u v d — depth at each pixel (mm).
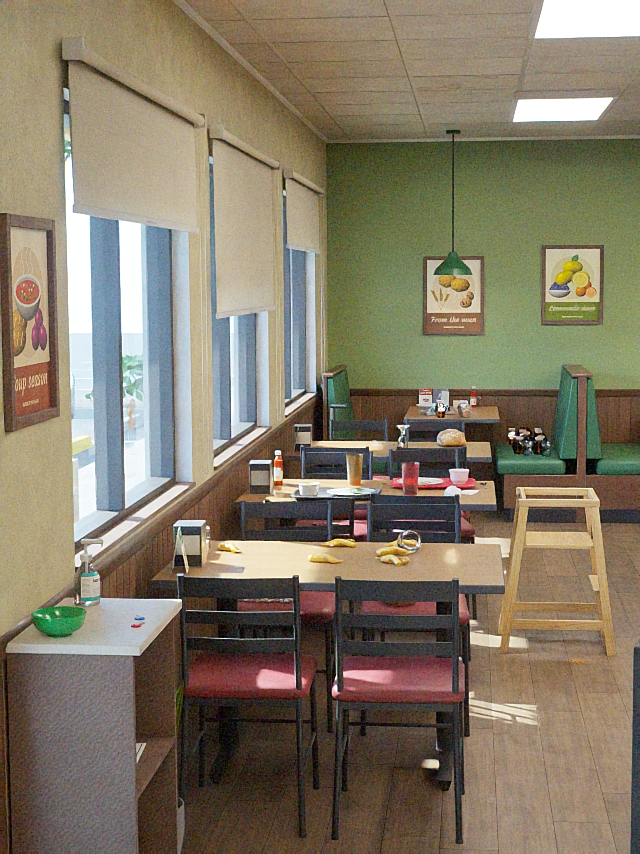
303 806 4578
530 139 11314
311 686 4958
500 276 11448
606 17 5878
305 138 10052
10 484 3654
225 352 7358
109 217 4486
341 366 11397
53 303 3953
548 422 11526
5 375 3586
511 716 5828
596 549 6702
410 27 6359
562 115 9410
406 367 11598
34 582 3858
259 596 4500
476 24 6293
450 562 5200
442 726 4925
